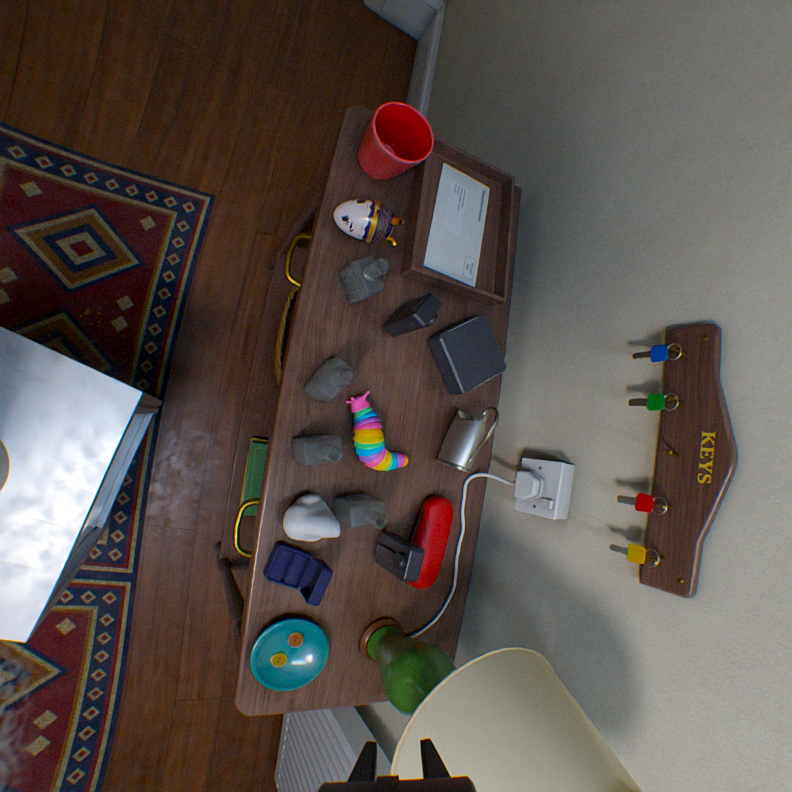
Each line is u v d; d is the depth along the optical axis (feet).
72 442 1.928
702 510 1.452
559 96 2.665
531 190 2.800
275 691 1.963
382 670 1.855
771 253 1.420
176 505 4.097
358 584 2.182
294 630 2.003
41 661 3.478
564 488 2.081
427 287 2.390
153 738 3.893
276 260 4.007
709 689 1.341
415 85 5.164
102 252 3.761
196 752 4.075
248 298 4.452
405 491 2.313
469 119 3.792
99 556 3.727
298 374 2.055
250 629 1.921
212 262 4.274
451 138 4.063
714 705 1.320
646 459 1.764
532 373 2.525
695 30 1.851
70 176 3.617
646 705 1.508
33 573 1.833
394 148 2.258
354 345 2.188
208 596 4.208
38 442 1.856
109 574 3.762
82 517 1.941
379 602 2.235
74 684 3.588
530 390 2.515
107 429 2.007
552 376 2.375
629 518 1.780
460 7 4.515
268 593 1.968
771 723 1.198
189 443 4.171
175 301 4.094
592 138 2.338
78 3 3.679
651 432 1.766
